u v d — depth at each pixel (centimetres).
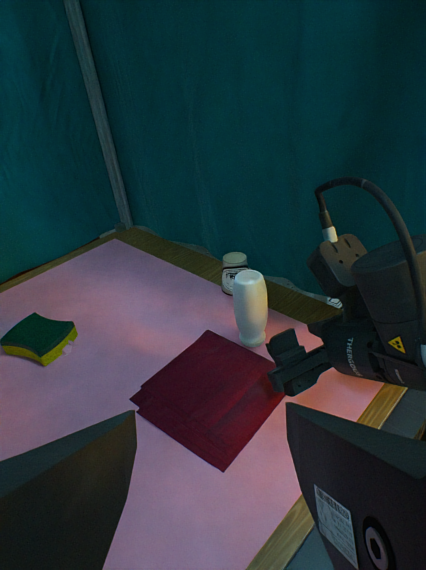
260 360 48.5
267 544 32.5
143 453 40.7
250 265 68.4
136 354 53.5
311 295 199.7
